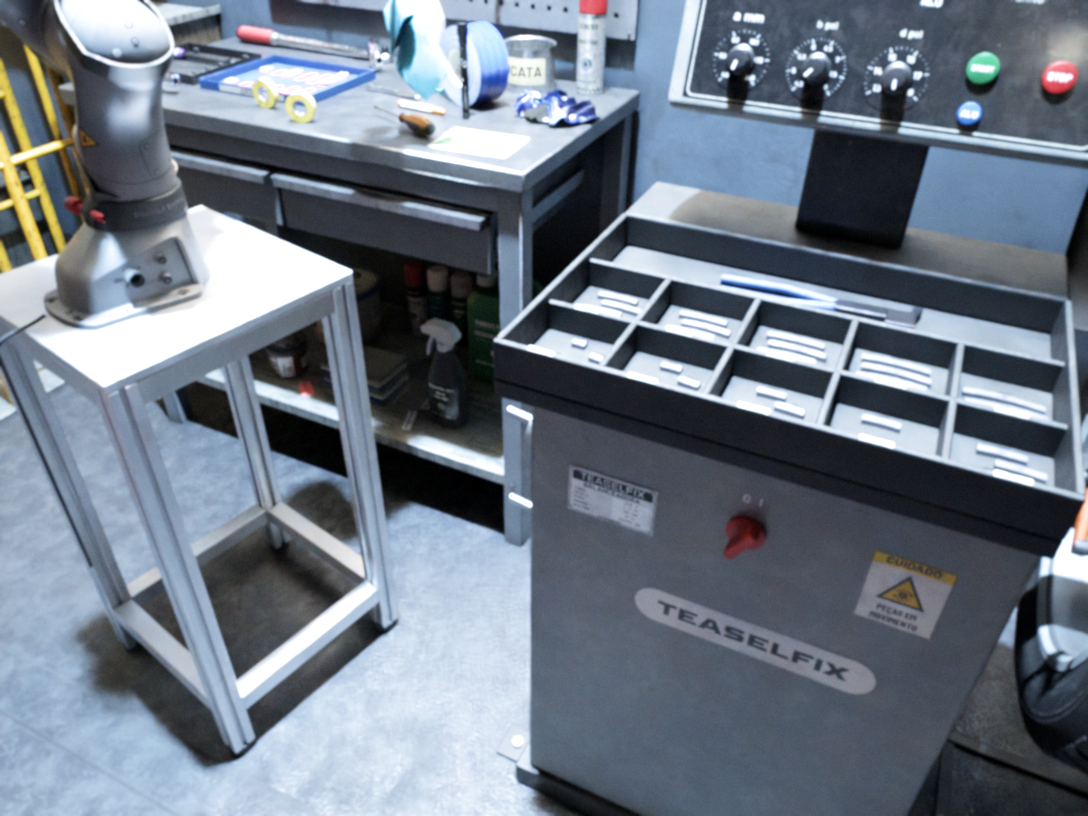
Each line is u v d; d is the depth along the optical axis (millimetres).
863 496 792
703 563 974
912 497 770
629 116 1768
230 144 1631
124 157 1051
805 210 1115
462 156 1420
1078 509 704
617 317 962
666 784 1252
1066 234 1556
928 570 839
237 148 1628
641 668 1130
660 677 1122
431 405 1903
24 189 2791
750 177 1763
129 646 1618
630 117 1775
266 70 1840
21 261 2849
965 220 1621
